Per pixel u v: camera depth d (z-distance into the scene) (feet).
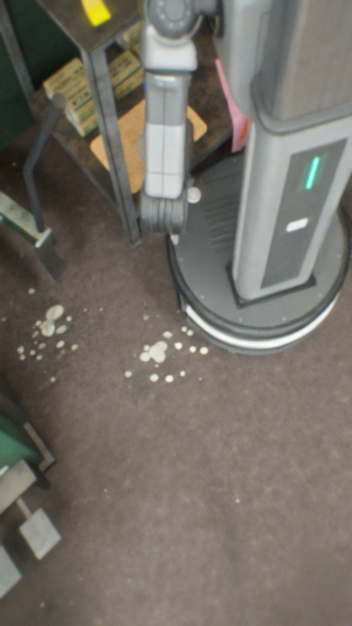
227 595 5.809
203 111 6.896
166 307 6.765
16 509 6.089
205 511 6.057
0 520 6.057
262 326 5.771
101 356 6.590
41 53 6.847
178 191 3.984
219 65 7.091
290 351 6.580
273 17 3.041
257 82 3.601
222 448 6.253
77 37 4.269
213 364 6.543
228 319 5.797
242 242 4.956
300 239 4.893
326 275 5.931
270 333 5.763
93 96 4.826
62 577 5.879
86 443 6.290
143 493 6.120
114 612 5.773
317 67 3.183
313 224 4.717
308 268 5.540
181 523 6.024
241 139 7.103
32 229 5.813
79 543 5.978
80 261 6.962
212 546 5.951
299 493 6.101
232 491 6.115
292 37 2.959
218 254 6.021
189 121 5.248
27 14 6.324
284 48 3.046
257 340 5.996
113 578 5.871
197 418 6.356
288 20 2.888
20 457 5.497
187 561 5.911
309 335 6.302
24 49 6.625
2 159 7.416
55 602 5.807
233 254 6.019
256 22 3.332
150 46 3.487
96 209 7.179
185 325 6.692
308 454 6.223
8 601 5.813
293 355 6.565
